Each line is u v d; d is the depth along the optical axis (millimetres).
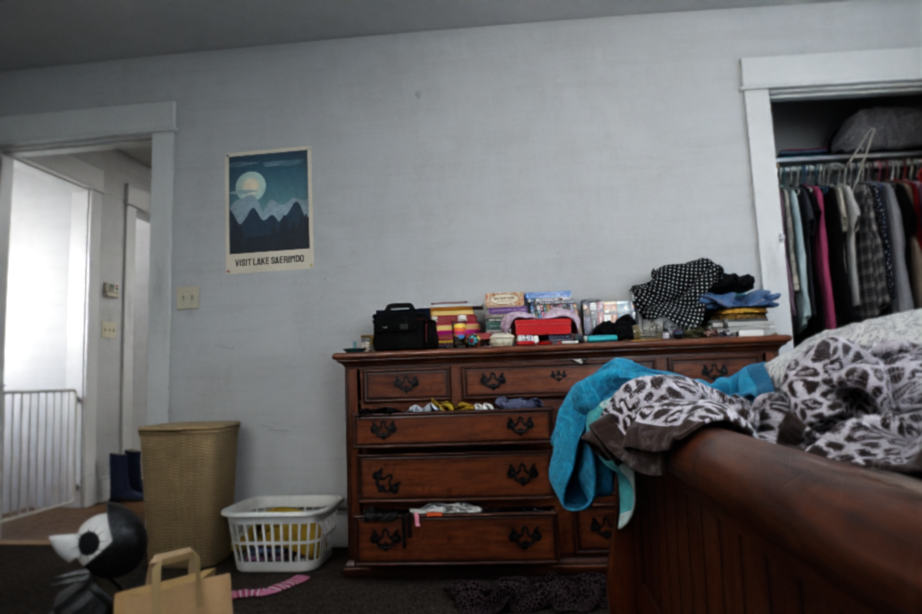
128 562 1829
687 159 3018
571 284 3003
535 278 3020
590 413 1341
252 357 3099
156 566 1460
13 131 3317
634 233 3002
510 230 3055
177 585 1559
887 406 835
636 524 1572
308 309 3100
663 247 2984
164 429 2683
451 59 3174
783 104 3726
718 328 2613
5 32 3016
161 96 3292
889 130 3256
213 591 1564
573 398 1368
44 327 4237
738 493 558
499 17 3101
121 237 4645
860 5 3024
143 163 4943
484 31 3174
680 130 3036
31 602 2275
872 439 732
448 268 3062
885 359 976
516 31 3160
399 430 2431
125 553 1818
